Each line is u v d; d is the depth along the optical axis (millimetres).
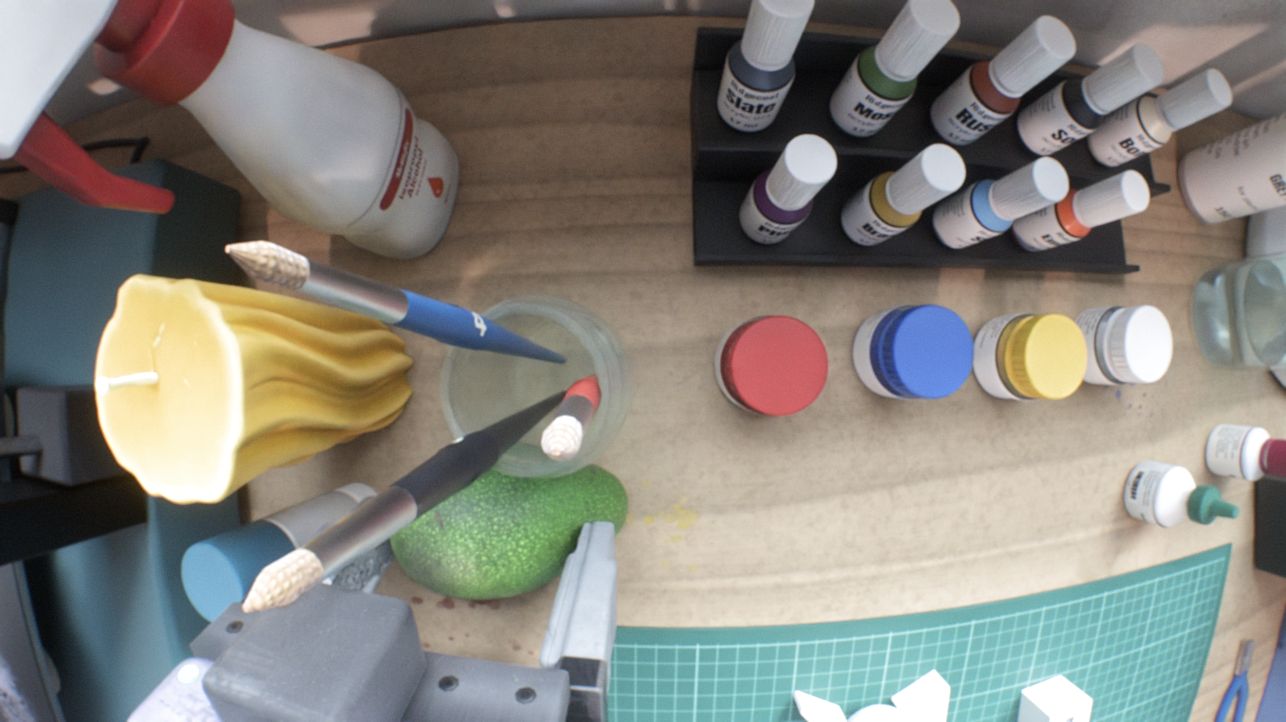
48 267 161
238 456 112
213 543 131
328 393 164
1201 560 235
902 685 229
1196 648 231
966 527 237
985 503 238
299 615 82
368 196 169
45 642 148
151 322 110
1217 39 201
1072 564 237
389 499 83
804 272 243
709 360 240
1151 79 137
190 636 165
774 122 212
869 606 234
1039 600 232
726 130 212
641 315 241
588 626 130
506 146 244
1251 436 210
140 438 108
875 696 228
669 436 238
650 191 244
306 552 61
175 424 109
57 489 117
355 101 150
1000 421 241
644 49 249
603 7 254
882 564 235
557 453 50
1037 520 238
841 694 228
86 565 153
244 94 109
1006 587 235
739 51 170
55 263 162
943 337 199
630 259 242
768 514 236
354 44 260
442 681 95
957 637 231
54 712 114
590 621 132
